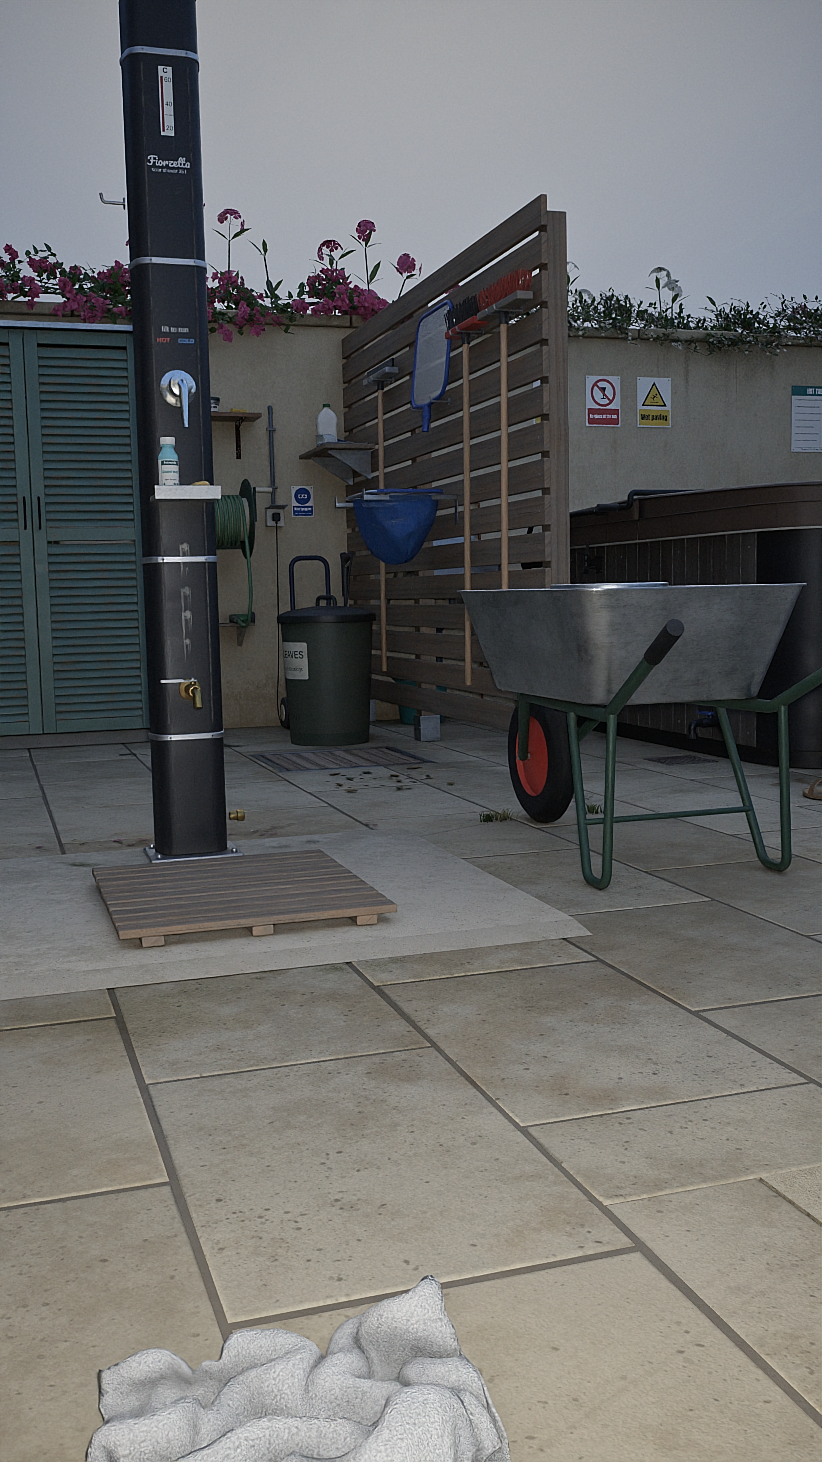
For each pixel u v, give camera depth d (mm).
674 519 5018
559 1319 1149
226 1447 883
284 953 2307
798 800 3879
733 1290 1188
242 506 6044
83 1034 1935
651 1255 1257
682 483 7095
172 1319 1161
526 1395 1041
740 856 3094
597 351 6874
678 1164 1448
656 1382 1054
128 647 5802
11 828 3720
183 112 2994
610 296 7057
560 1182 1410
